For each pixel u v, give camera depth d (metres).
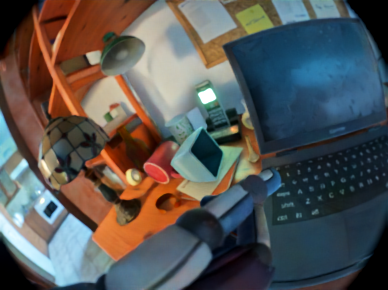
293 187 0.178
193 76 0.505
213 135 0.425
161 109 0.650
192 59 0.464
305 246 0.104
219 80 0.482
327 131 0.182
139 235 0.271
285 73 0.187
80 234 1.613
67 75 0.375
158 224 0.278
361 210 0.076
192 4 0.322
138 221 0.312
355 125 0.145
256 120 0.240
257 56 0.197
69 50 0.293
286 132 0.222
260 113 0.233
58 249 1.443
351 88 0.129
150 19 0.396
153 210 0.324
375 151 0.098
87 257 1.132
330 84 0.152
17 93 0.522
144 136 0.675
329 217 0.109
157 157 0.371
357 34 0.070
